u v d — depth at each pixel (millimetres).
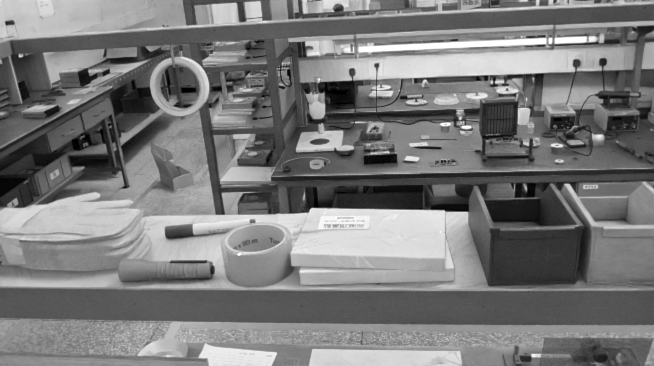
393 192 3271
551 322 661
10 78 3916
